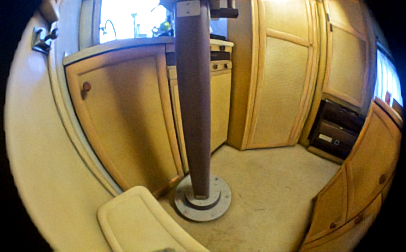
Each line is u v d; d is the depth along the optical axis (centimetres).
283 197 63.2
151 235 10.9
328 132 74.4
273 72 76.0
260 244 38.7
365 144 18.6
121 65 34.3
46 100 8.8
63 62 17.2
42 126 6.7
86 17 39.6
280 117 93.0
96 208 13.3
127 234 10.1
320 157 85.8
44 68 7.3
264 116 93.0
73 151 16.8
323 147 81.7
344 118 61.0
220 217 58.6
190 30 24.4
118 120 39.7
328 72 63.8
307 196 57.2
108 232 9.1
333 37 46.3
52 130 9.8
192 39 25.5
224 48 66.4
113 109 37.1
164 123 56.9
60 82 15.6
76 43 37.4
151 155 56.2
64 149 12.6
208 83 31.9
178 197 67.5
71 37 24.4
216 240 45.4
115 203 14.1
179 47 26.8
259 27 60.6
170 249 8.2
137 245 8.9
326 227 19.1
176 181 79.8
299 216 46.5
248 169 90.4
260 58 71.4
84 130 29.2
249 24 61.7
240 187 76.8
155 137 55.3
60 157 10.0
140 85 42.5
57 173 7.3
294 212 50.5
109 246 7.3
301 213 47.8
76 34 34.6
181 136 67.1
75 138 19.4
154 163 59.0
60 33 11.3
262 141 105.3
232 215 59.0
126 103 40.4
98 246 5.2
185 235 11.4
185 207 61.4
